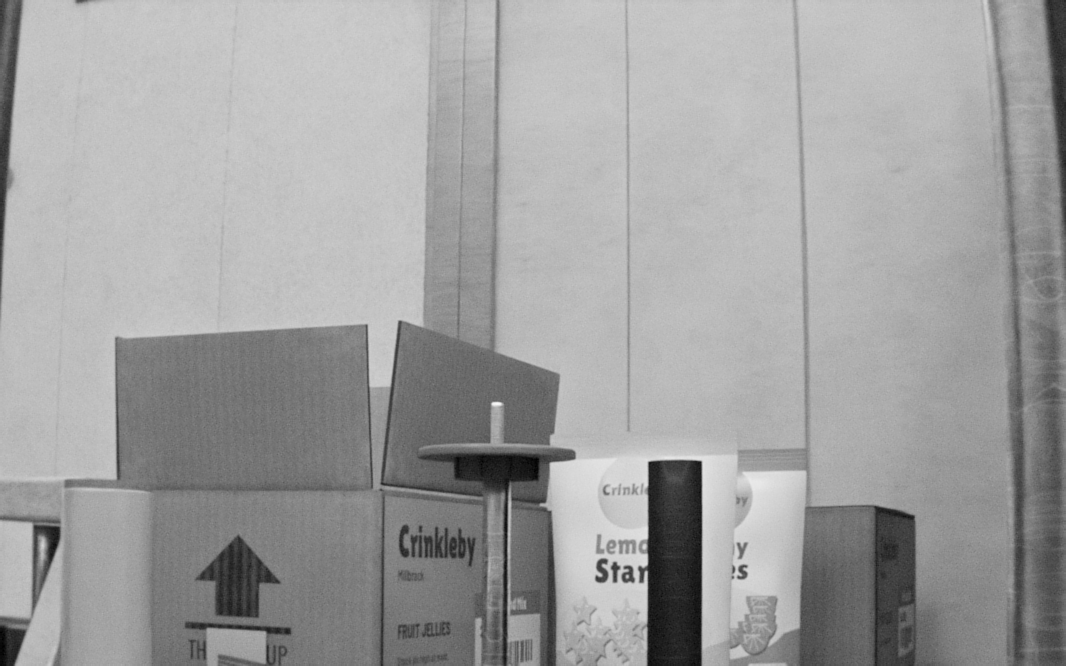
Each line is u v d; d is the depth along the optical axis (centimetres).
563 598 95.9
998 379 150.2
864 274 157.0
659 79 168.8
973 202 153.8
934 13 158.2
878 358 155.2
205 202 189.0
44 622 117.5
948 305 153.2
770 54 164.4
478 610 109.3
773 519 109.9
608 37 171.9
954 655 147.5
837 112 160.7
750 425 159.1
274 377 99.4
